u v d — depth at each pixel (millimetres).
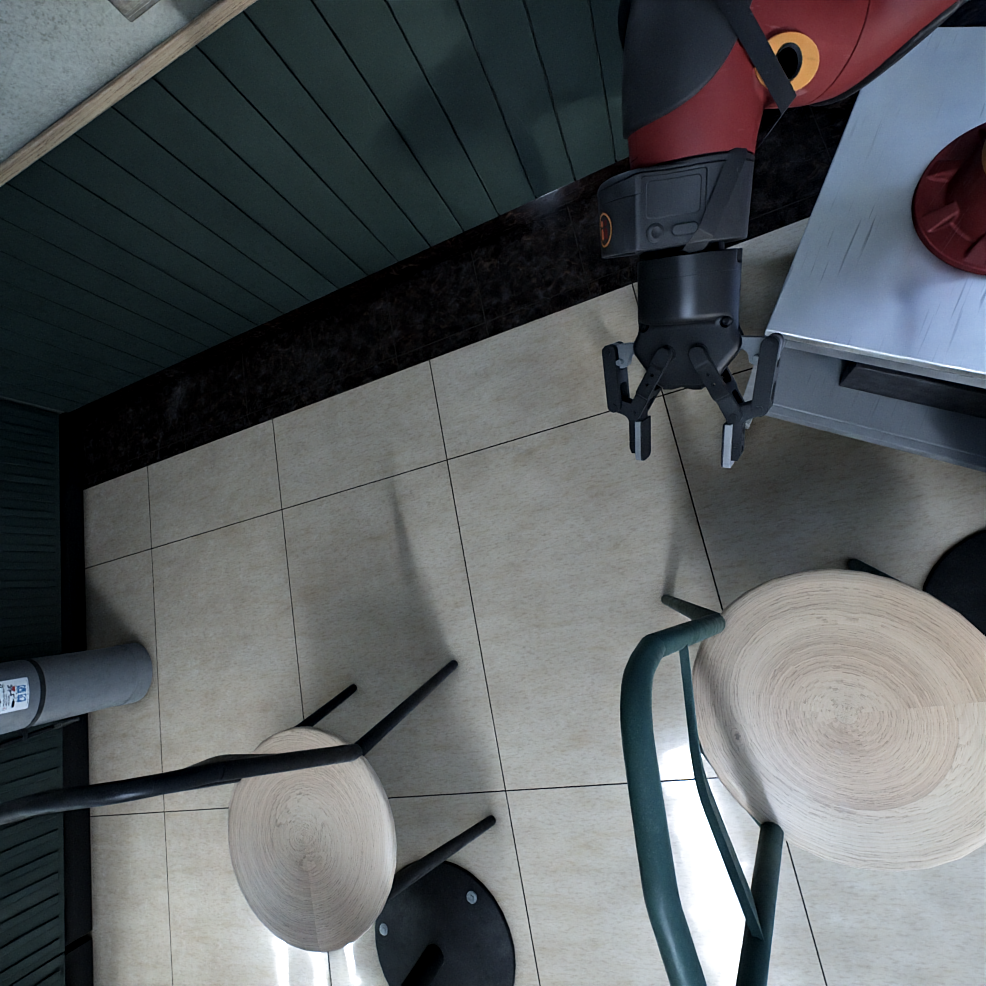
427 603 1451
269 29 900
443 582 1441
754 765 726
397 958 1321
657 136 335
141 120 1008
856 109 698
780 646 734
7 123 980
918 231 649
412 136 1150
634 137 351
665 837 382
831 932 1032
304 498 1658
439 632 1426
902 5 316
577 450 1351
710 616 732
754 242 1258
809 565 1128
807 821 696
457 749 1363
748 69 310
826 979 1025
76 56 896
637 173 335
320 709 1331
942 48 670
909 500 1078
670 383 418
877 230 670
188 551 1815
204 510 1813
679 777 1165
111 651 1736
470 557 1422
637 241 349
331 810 962
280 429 1734
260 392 1789
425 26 940
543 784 1272
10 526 1790
